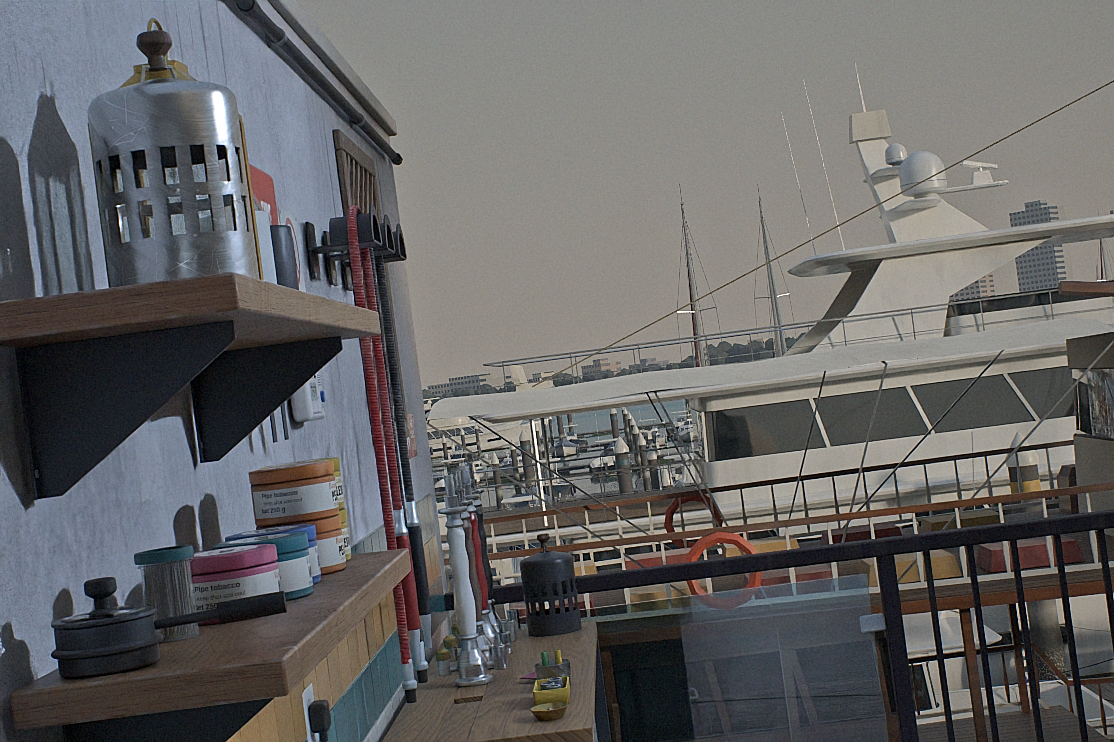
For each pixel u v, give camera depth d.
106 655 1.286
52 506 1.440
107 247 1.417
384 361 3.026
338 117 3.511
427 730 2.934
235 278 1.264
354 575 1.804
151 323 1.290
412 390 4.203
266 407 1.942
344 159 3.396
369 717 2.895
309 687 2.411
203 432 1.944
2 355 1.368
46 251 1.512
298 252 2.802
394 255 3.233
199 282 1.263
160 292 1.264
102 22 1.797
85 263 1.623
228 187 1.414
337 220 2.886
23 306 1.267
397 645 3.339
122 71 1.851
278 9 2.904
